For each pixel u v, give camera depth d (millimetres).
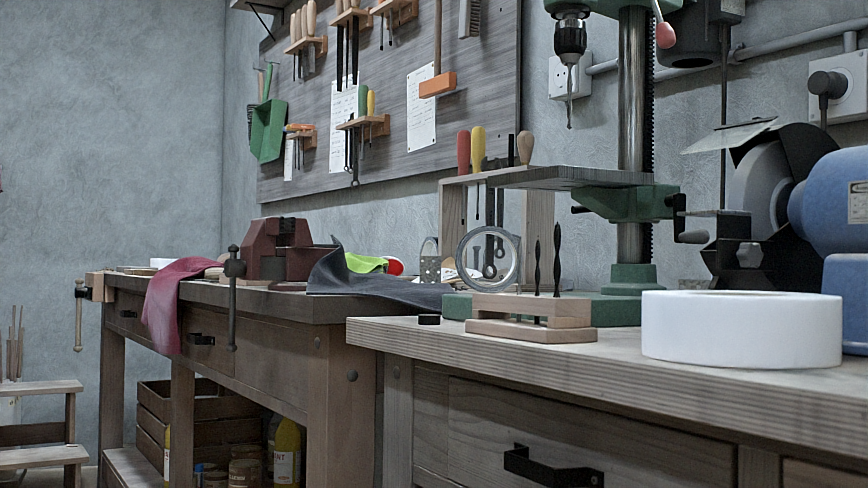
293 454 2530
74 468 2947
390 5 2150
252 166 3451
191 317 1922
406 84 2180
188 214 3814
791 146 819
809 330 610
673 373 609
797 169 824
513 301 841
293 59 2807
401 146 2197
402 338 988
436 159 2030
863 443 479
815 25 1158
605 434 733
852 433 485
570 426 775
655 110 1425
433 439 1004
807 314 609
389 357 1105
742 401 554
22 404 3563
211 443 3034
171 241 3786
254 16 3477
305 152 2825
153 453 2836
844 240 740
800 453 564
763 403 540
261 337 1471
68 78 3648
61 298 3623
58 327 3617
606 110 1535
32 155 3593
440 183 1689
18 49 3581
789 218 811
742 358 608
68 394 3173
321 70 2714
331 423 1192
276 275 1296
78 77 3662
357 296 1172
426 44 2089
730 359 611
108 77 3705
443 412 985
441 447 987
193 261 2072
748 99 1255
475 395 921
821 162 771
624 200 1130
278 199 3060
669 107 1397
